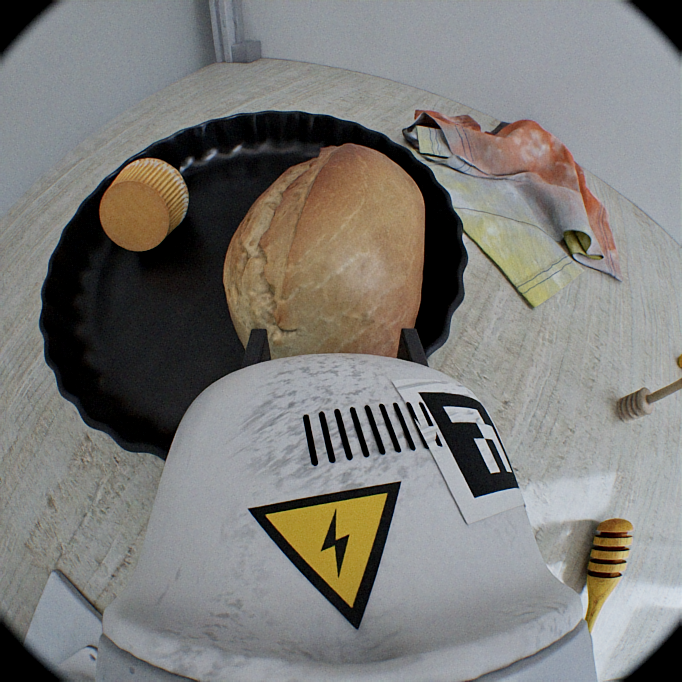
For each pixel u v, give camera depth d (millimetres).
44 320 141
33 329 179
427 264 206
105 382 161
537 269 223
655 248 269
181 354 176
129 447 116
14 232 226
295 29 350
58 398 160
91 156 280
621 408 174
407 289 120
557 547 138
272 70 381
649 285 237
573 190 236
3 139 204
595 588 110
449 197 192
